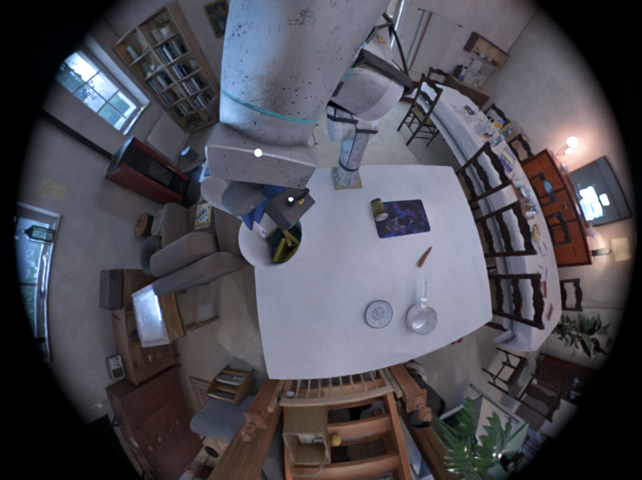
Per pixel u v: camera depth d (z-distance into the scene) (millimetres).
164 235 829
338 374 556
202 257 703
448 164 1780
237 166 96
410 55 1359
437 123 1319
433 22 774
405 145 1851
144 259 859
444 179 856
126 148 706
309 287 681
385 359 573
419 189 828
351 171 688
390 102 147
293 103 77
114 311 600
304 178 130
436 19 720
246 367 1101
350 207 793
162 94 1140
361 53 91
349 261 714
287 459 308
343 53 55
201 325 978
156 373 704
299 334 618
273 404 458
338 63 61
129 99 779
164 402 564
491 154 723
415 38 1101
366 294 669
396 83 126
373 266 706
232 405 722
